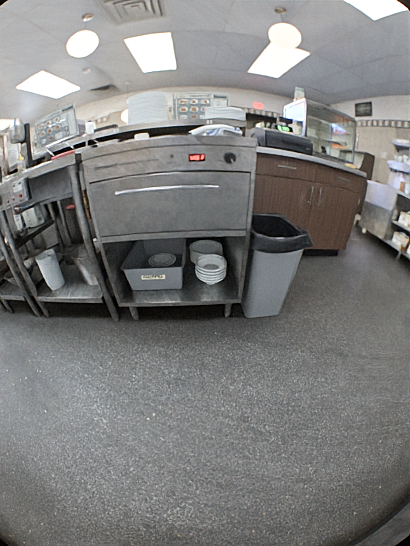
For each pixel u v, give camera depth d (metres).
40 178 0.615
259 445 0.466
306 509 0.197
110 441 0.458
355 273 1.382
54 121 0.808
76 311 1.041
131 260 0.994
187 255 1.279
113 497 0.263
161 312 1.067
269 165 1.141
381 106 1.327
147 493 0.305
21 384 0.549
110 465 0.374
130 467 0.384
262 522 0.195
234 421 0.559
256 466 0.396
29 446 0.314
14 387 0.519
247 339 0.898
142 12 0.488
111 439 0.466
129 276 0.898
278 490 0.298
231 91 2.891
